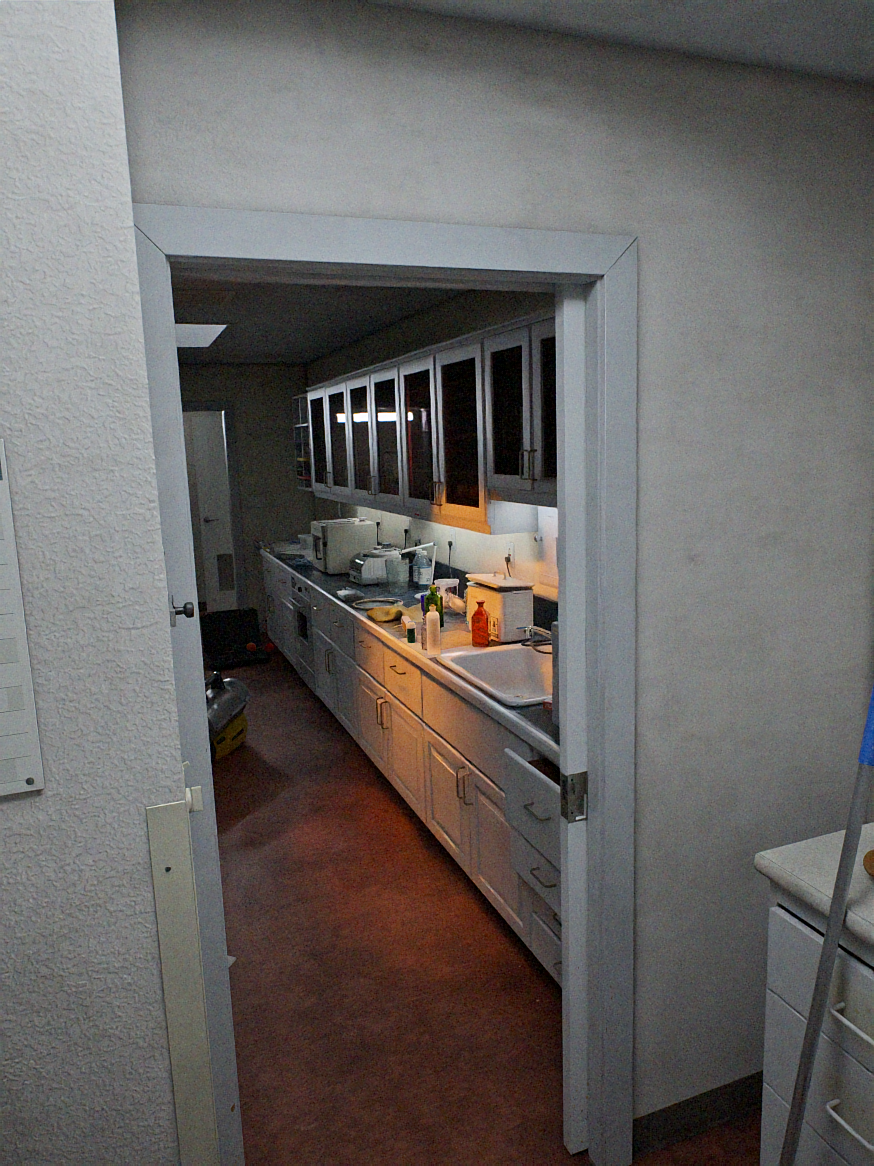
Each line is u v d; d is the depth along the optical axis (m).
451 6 1.400
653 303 1.660
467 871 3.035
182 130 1.304
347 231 1.402
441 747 3.177
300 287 3.856
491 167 1.497
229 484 7.374
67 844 1.047
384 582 4.994
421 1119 2.100
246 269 1.402
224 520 8.557
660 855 1.870
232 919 3.018
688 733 1.849
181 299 3.997
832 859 1.561
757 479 1.819
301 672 5.512
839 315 1.838
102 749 1.046
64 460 0.984
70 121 0.937
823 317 1.822
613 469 1.661
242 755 4.617
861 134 1.789
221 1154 1.560
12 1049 1.058
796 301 1.789
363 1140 2.043
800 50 1.608
